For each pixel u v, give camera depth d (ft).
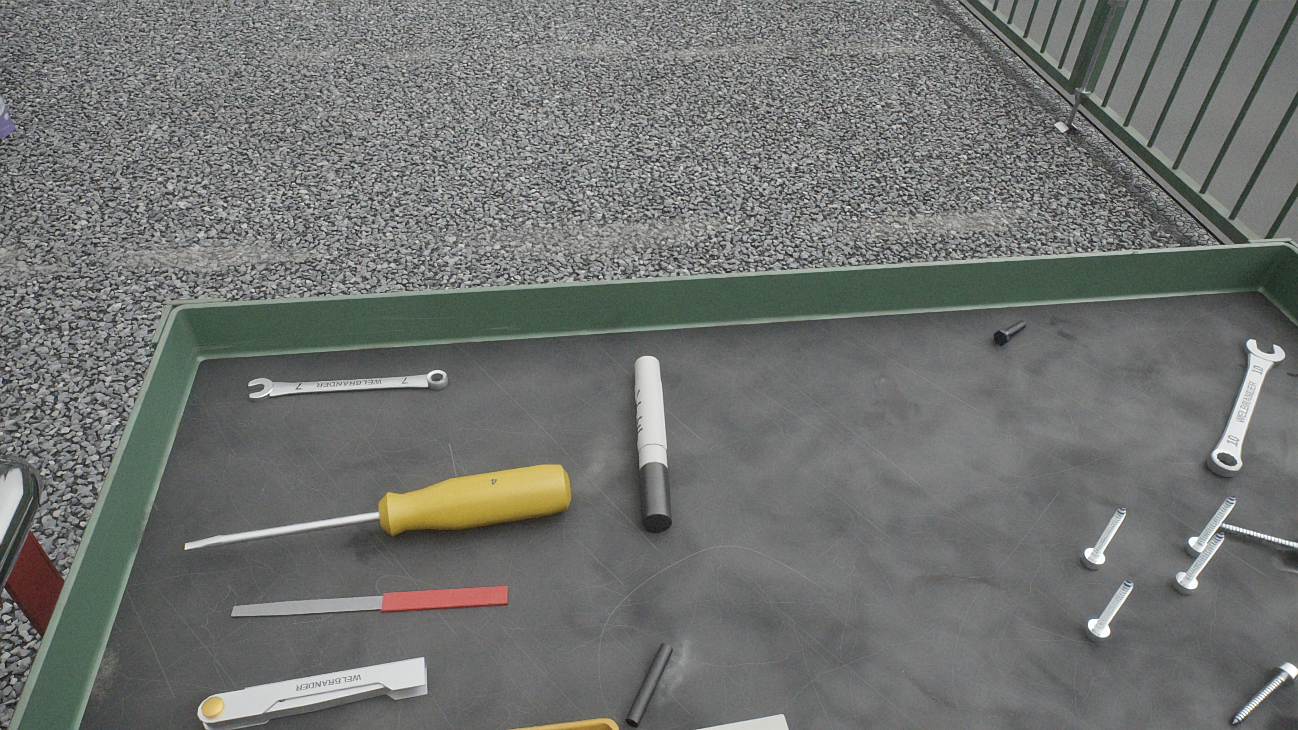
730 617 1.440
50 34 9.403
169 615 1.403
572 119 8.489
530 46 9.677
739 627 1.427
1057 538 1.586
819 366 1.902
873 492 1.648
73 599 1.292
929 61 9.790
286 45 9.462
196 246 6.700
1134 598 1.498
